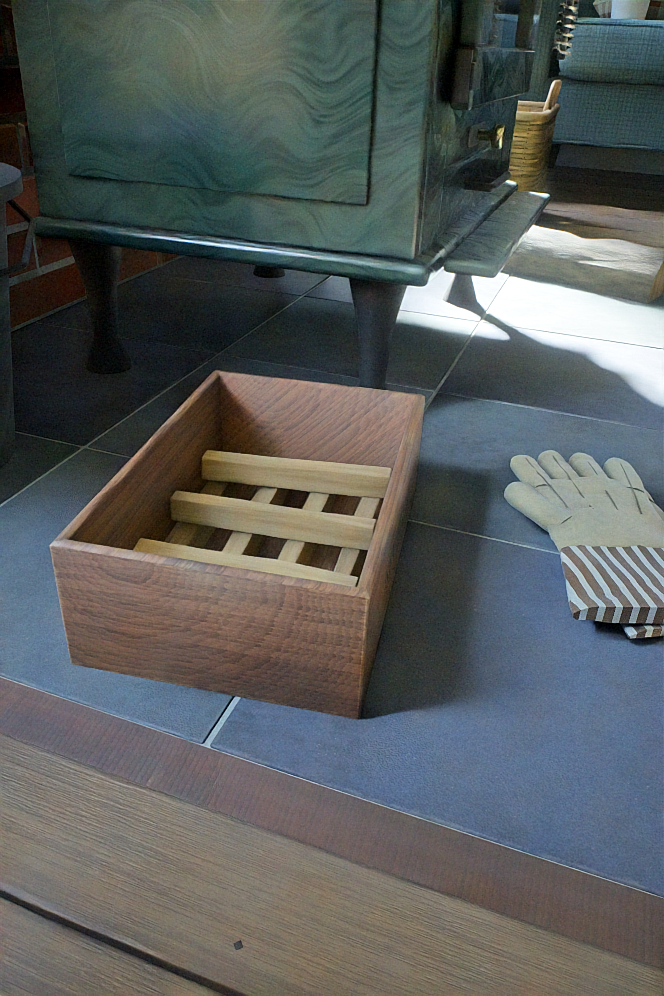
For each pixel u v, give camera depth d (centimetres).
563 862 40.8
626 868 40.5
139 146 78.2
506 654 54.6
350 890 39.6
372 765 45.8
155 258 139.0
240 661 48.4
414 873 40.3
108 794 44.0
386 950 37.0
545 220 195.1
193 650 48.9
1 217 65.0
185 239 80.9
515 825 42.6
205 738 47.2
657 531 64.1
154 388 92.8
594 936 37.7
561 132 209.7
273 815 43.0
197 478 69.6
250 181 75.9
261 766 45.4
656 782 45.4
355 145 70.8
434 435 84.5
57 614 56.5
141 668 50.7
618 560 59.7
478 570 63.2
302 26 67.6
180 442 64.1
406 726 48.5
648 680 52.8
